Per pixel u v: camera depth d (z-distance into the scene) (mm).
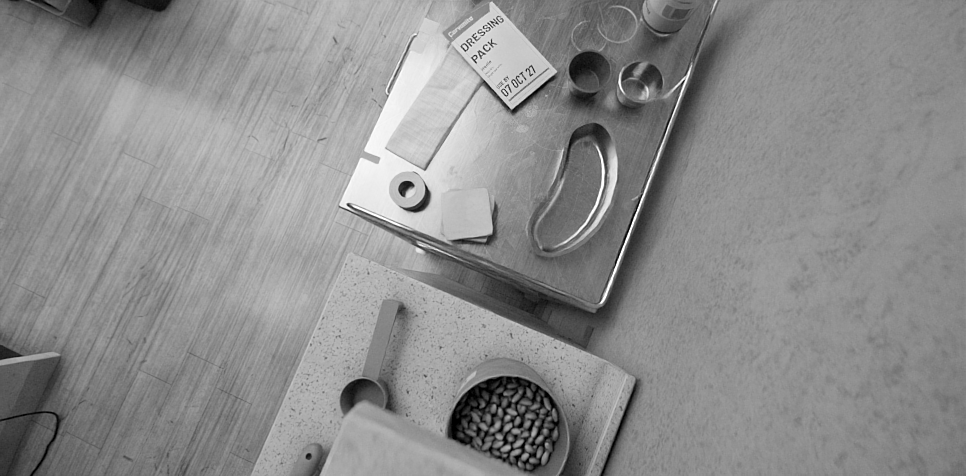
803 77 402
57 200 1554
